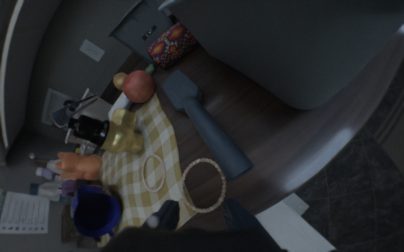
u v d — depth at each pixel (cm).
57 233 30.3
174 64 28.6
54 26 24.3
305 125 9.6
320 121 8.7
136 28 23.0
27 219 21.9
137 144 22.0
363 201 33.9
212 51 17.6
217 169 13.0
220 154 9.4
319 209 52.6
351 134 6.5
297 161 9.1
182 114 20.0
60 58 34.4
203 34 13.7
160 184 16.5
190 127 18.0
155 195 17.0
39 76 32.5
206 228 11.3
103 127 16.5
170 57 24.6
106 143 16.7
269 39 5.7
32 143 42.6
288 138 10.3
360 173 41.7
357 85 6.7
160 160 18.2
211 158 14.4
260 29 5.6
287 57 5.6
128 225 17.9
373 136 40.3
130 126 20.9
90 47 39.1
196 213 12.5
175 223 6.4
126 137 19.1
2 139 19.2
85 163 30.3
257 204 9.7
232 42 10.0
